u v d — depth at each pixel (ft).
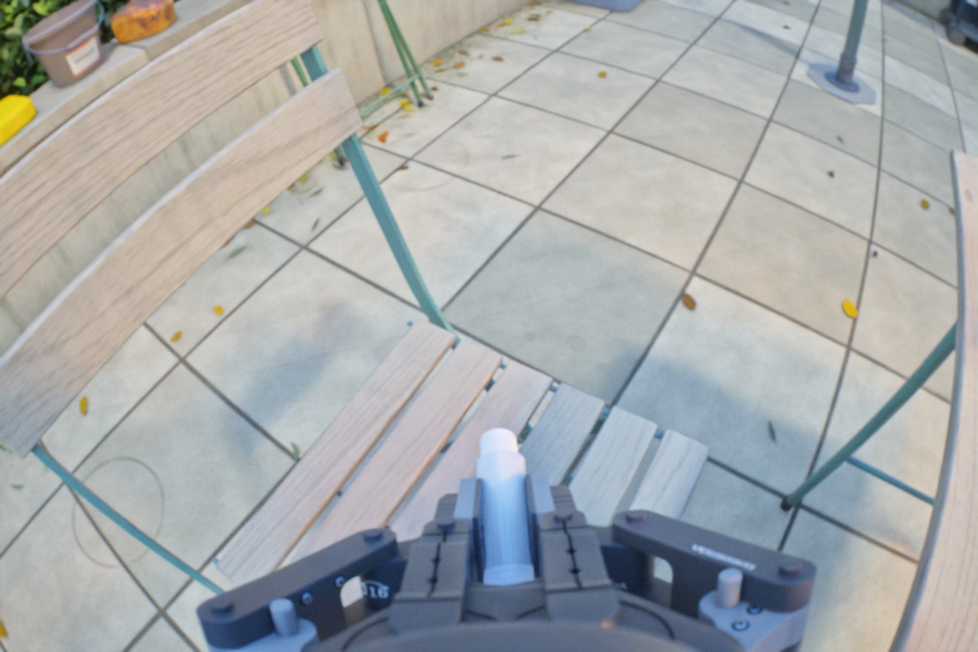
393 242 1.900
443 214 4.697
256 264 4.530
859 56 6.568
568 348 3.755
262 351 3.947
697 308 3.867
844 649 2.208
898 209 4.381
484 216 4.642
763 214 4.431
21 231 0.922
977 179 1.103
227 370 3.861
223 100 1.258
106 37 4.648
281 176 1.443
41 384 1.002
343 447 1.742
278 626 0.336
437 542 0.441
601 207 4.607
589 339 3.785
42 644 2.480
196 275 4.522
